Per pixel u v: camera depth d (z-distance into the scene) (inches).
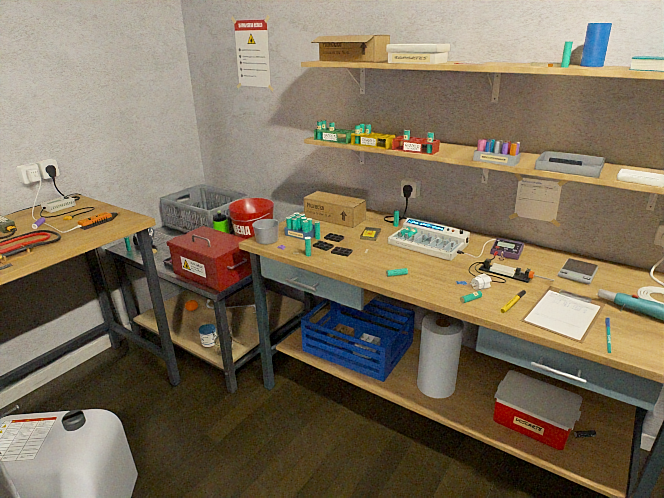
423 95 68.63
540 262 61.69
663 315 47.33
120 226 67.12
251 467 67.58
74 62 76.15
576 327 47.67
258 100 87.72
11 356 78.70
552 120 59.71
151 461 68.69
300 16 75.63
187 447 71.07
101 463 54.13
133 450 70.59
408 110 70.91
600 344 45.17
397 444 70.97
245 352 84.57
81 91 78.30
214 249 72.51
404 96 70.43
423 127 70.54
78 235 64.34
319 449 70.41
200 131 100.69
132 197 91.58
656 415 65.82
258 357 91.13
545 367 46.62
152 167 93.79
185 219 92.32
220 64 89.93
